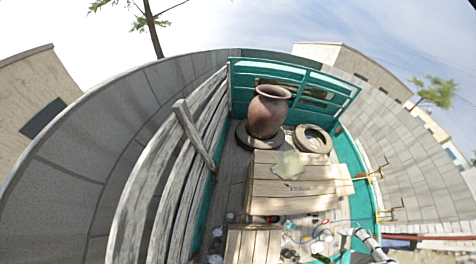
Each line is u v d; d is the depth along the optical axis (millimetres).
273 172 641
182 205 369
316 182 587
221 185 1008
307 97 1114
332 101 1119
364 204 554
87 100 118
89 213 101
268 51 2622
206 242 621
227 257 378
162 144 255
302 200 517
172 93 467
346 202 775
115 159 227
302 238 599
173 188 309
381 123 999
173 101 494
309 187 568
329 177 601
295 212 473
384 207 600
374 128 1163
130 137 284
